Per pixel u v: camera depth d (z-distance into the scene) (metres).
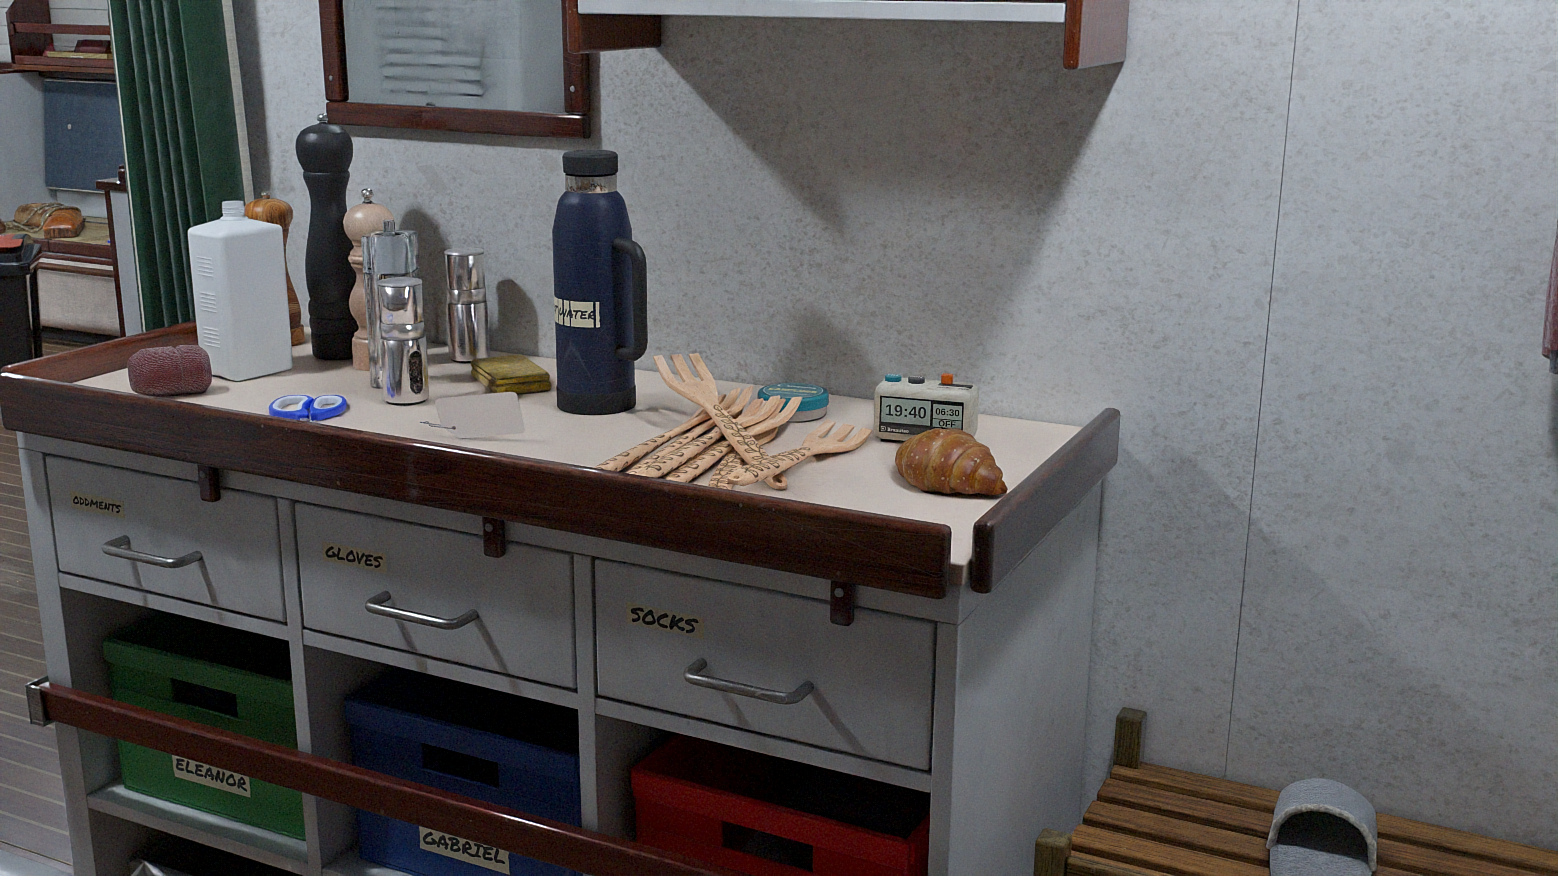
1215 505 1.713
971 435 1.559
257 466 1.654
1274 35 1.568
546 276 2.022
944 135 1.743
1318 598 1.689
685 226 1.914
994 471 1.509
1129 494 1.752
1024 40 1.678
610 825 1.626
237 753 1.779
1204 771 1.795
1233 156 1.614
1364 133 1.555
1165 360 1.697
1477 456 1.583
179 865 2.070
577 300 1.752
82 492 1.820
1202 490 1.715
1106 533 1.776
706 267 1.916
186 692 1.968
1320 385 1.633
